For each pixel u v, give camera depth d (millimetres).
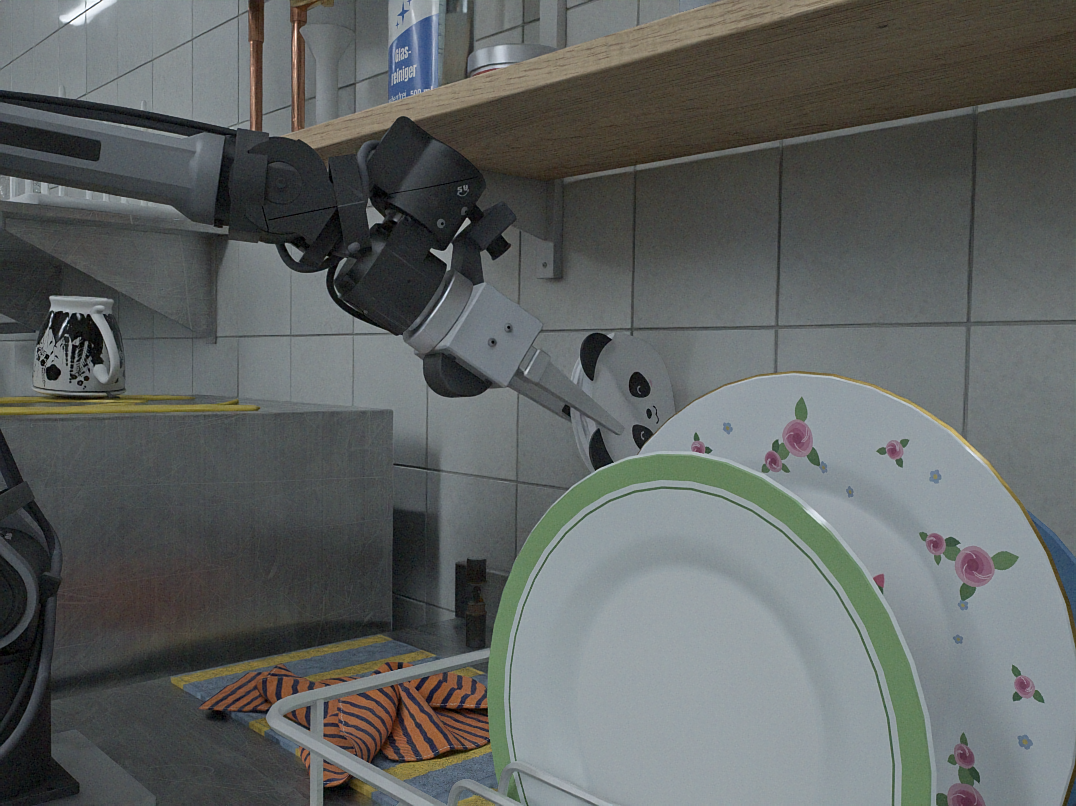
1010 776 372
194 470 897
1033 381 647
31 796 584
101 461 842
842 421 424
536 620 443
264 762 678
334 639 1003
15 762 584
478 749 695
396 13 866
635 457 405
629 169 893
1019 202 651
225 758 684
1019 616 370
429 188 640
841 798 336
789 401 442
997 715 377
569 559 431
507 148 806
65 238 1353
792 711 358
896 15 488
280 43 1338
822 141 754
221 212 614
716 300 827
